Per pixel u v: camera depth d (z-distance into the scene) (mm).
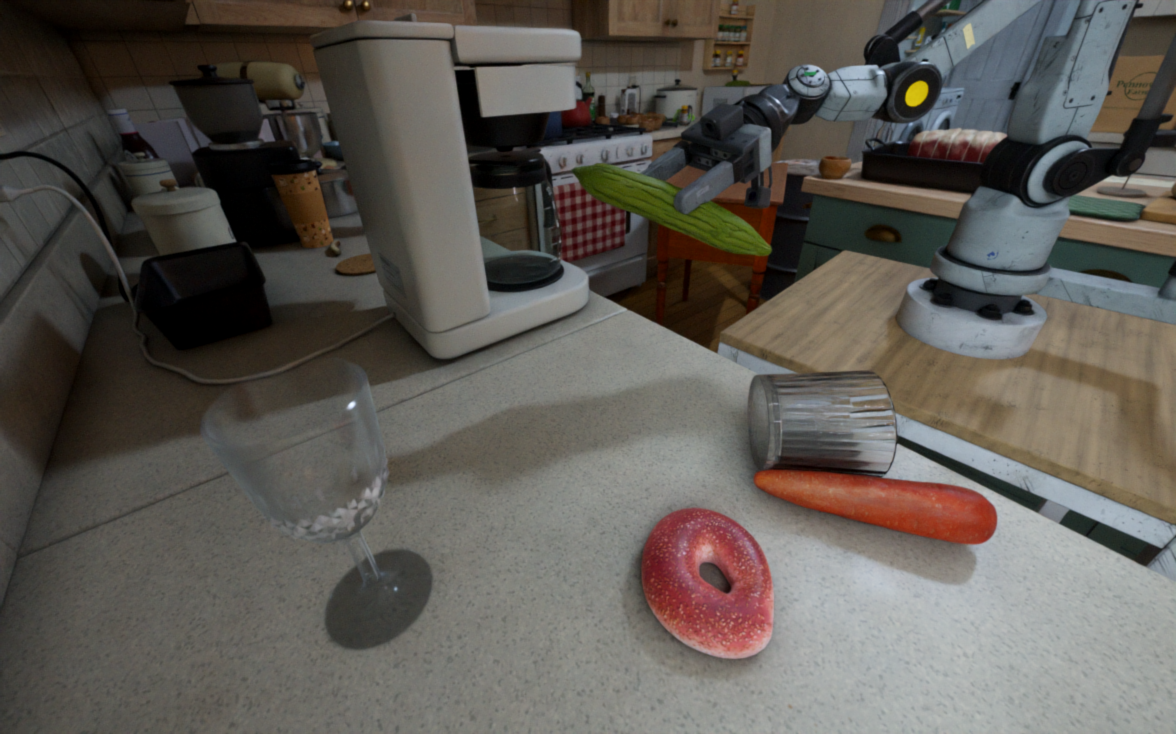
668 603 276
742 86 3276
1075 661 264
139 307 547
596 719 245
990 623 282
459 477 394
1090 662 263
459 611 296
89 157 1132
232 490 387
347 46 400
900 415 484
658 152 2586
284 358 567
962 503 311
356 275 797
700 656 270
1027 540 330
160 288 678
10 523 342
